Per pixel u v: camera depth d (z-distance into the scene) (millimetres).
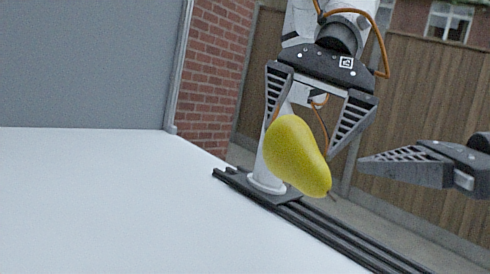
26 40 975
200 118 3365
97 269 546
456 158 375
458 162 370
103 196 771
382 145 4367
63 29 1047
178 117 3122
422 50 4119
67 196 726
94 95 1175
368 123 442
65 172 826
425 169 377
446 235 3943
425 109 4093
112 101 1234
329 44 491
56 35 1035
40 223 613
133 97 1301
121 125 1287
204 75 3271
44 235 586
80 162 905
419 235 4106
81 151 976
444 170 369
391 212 4291
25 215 622
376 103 435
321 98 969
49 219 632
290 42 969
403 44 4240
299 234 884
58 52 1050
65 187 759
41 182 749
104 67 1181
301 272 715
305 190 401
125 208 750
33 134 990
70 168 854
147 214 753
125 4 1189
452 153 390
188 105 3190
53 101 1072
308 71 480
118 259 583
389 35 4337
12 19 937
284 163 405
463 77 3872
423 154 405
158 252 635
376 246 927
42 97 1043
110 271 550
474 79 3812
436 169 372
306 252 804
